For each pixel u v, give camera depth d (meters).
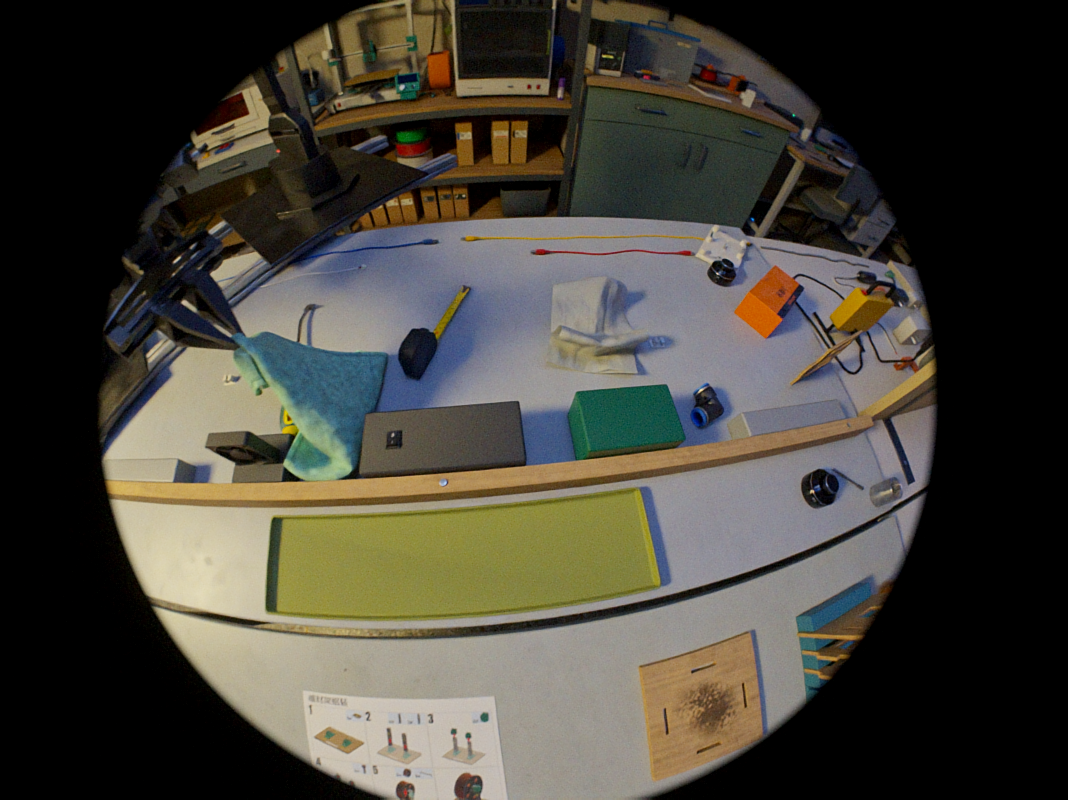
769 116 1.134
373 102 1.138
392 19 1.056
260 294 0.503
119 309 0.178
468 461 0.323
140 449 0.354
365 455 0.322
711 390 0.399
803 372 0.398
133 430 0.367
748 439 0.351
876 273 0.675
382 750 0.222
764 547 0.327
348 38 1.089
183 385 0.410
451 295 0.499
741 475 0.371
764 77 1.306
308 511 0.337
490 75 1.070
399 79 1.060
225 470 0.352
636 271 0.541
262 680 0.242
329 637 0.277
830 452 0.385
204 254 0.250
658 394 0.354
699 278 0.543
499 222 0.598
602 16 1.128
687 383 0.433
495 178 1.435
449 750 0.229
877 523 0.335
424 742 0.231
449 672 0.269
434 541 0.328
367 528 0.330
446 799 0.200
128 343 0.190
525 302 0.495
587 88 1.114
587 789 0.208
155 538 0.297
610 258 0.555
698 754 0.214
